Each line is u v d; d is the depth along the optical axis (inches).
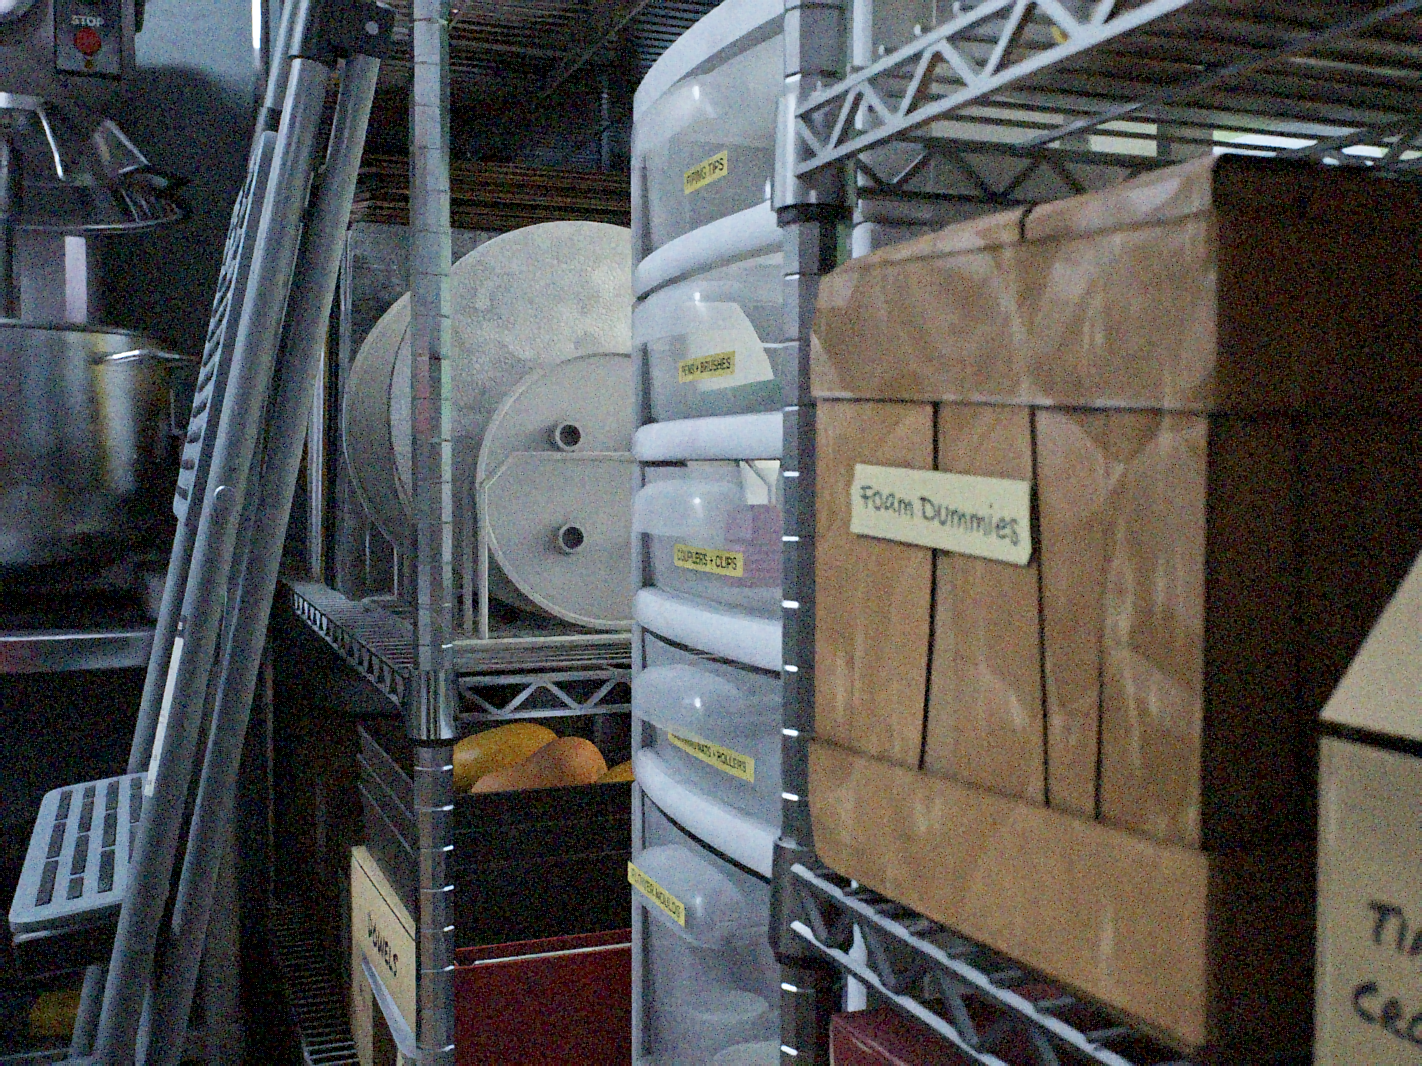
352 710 75.25
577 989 39.39
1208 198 14.01
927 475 18.81
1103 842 15.59
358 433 51.01
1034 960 16.75
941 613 18.90
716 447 29.44
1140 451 15.00
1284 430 14.44
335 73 63.69
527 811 41.68
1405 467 15.07
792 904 22.80
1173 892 14.56
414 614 36.25
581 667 78.42
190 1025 62.03
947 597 18.76
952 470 18.36
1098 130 24.06
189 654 35.25
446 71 35.73
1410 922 12.03
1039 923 16.67
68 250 72.31
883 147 24.65
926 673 19.22
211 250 83.47
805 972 22.94
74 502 60.57
